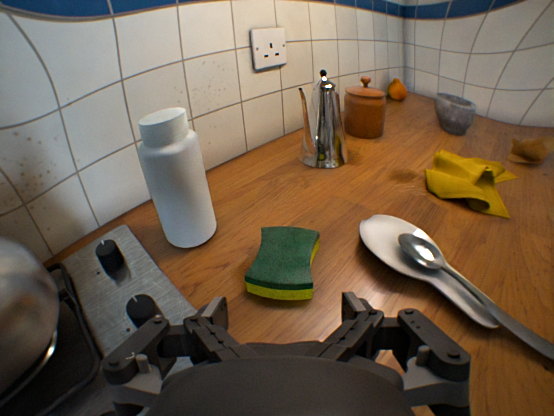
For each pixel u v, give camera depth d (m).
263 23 0.477
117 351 0.095
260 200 0.452
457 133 0.631
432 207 0.401
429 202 0.412
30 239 0.332
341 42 0.649
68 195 0.366
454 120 0.601
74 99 0.314
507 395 0.182
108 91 0.350
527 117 0.694
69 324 0.264
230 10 0.417
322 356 0.084
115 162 0.409
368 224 0.364
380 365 0.084
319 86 0.453
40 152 0.304
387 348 0.123
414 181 0.463
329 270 0.328
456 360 0.073
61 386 0.205
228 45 0.454
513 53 0.659
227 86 0.495
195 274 0.339
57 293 0.242
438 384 0.073
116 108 0.373
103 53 0.312
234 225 0.408
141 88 0.387
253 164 0.549
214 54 0.446
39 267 0.226
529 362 0.198
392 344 0.122
